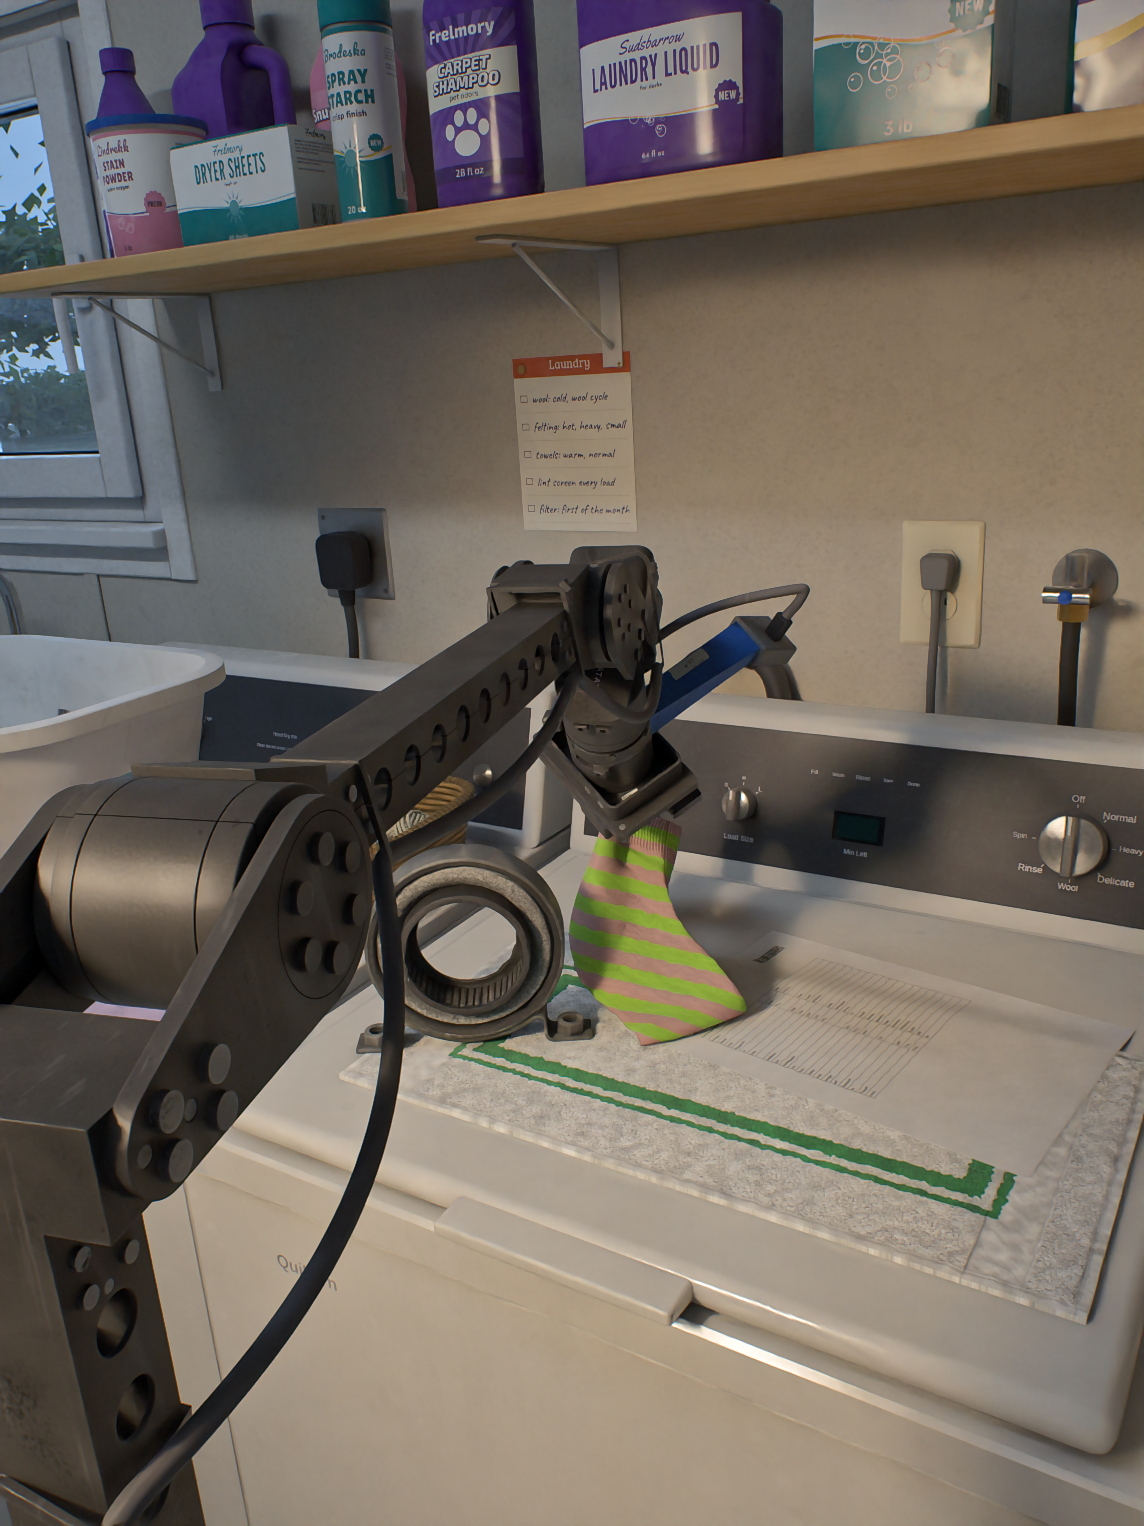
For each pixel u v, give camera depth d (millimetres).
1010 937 1018
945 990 941
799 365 1201
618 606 692
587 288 1295
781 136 955
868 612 1240
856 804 1157
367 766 425
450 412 1435
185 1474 332
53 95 1619
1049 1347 606
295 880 330
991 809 1092
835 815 1167
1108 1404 574
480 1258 745
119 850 331
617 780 826
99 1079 279
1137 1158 739
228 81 1346
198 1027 288
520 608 655
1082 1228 679
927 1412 605
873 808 1149
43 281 1329
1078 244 1044
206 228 1218
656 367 1281
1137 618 1109
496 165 1035
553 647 640
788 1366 641
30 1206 272
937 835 1118
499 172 1036
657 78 936
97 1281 293
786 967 989
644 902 924
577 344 1321
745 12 901
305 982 337
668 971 914
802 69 1118
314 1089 867
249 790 340
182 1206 963
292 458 1585
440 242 1123
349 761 417
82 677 1365
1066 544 1122
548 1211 727
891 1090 814
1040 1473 575
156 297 1525
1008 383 1106
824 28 864
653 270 1251
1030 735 1081
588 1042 895
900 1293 647
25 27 1639
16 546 1939
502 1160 776
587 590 684
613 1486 750
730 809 1194
